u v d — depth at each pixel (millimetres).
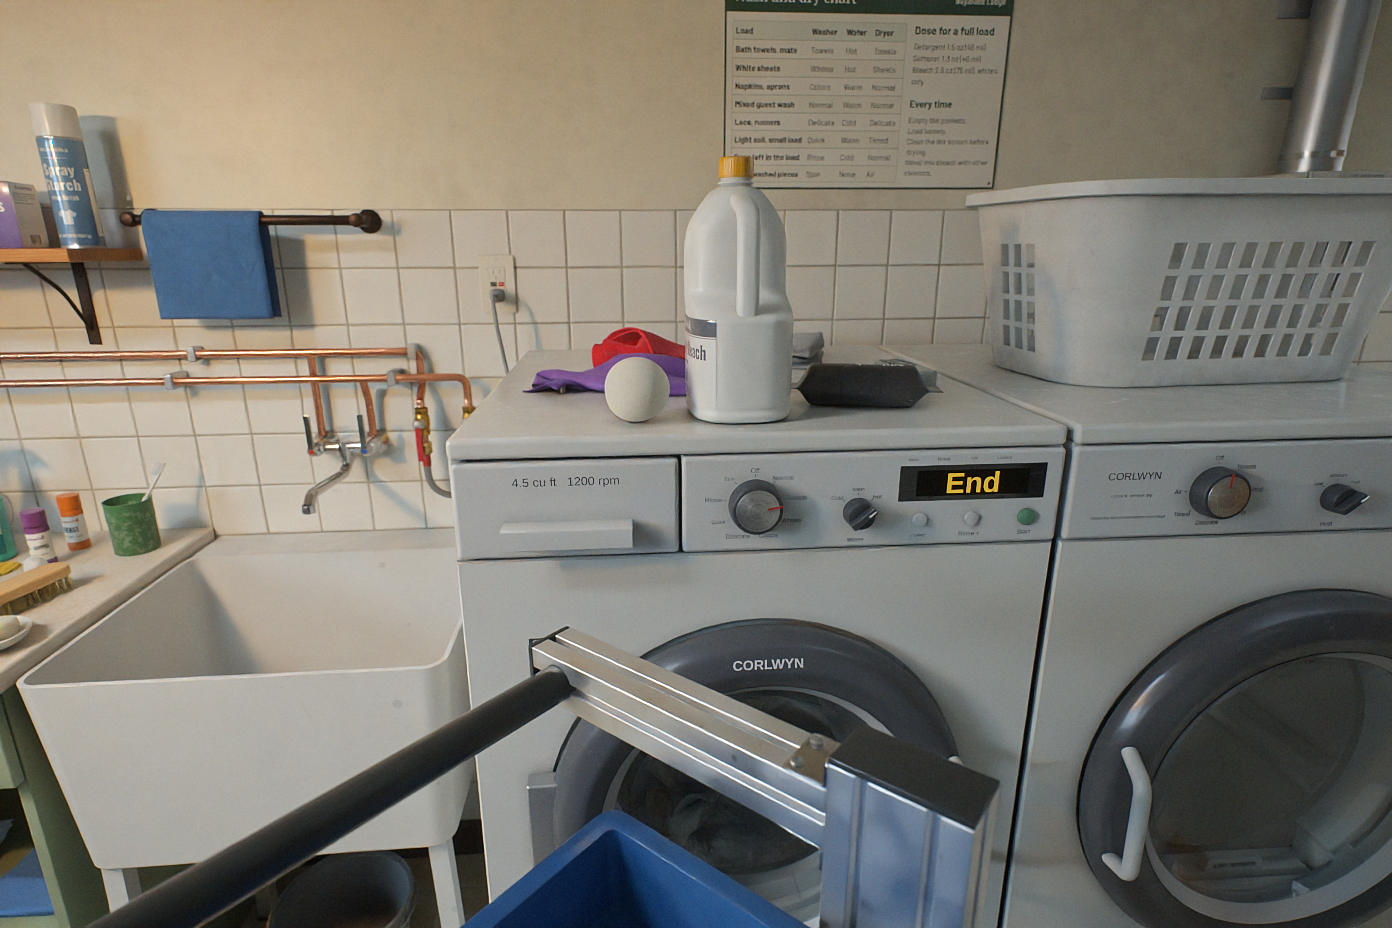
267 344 1508
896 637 896
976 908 402
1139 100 1511
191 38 1349
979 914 410
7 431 1515
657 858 487
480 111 1419
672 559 844
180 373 1487
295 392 1539
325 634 1554
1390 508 895
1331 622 886
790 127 1469
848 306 1580
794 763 433
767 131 1468
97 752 1099
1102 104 1507
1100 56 1482
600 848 504
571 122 1437
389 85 1395
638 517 822
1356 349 1080
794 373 1178
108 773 1113
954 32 1445
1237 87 1520
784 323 819
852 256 1552
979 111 1489
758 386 826
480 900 1757
